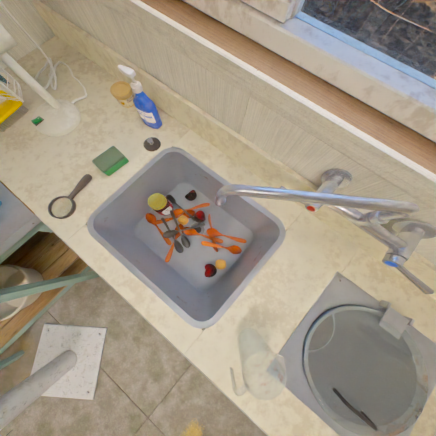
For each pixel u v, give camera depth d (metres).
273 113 0.314
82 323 1.214
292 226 0.470
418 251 0.354
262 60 0.282
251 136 0.403
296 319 0.417
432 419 0.372
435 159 0.241
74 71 0.595
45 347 1.168
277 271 0.442
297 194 0.229
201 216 0.673
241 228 0.687
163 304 0.424
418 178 0.240
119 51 0.475
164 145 0.528
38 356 1.156
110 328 1.207
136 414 1.095
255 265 0.446
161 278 0.497
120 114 0.554
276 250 0.455
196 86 0.388
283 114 0.296
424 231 0.296
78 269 1.033
